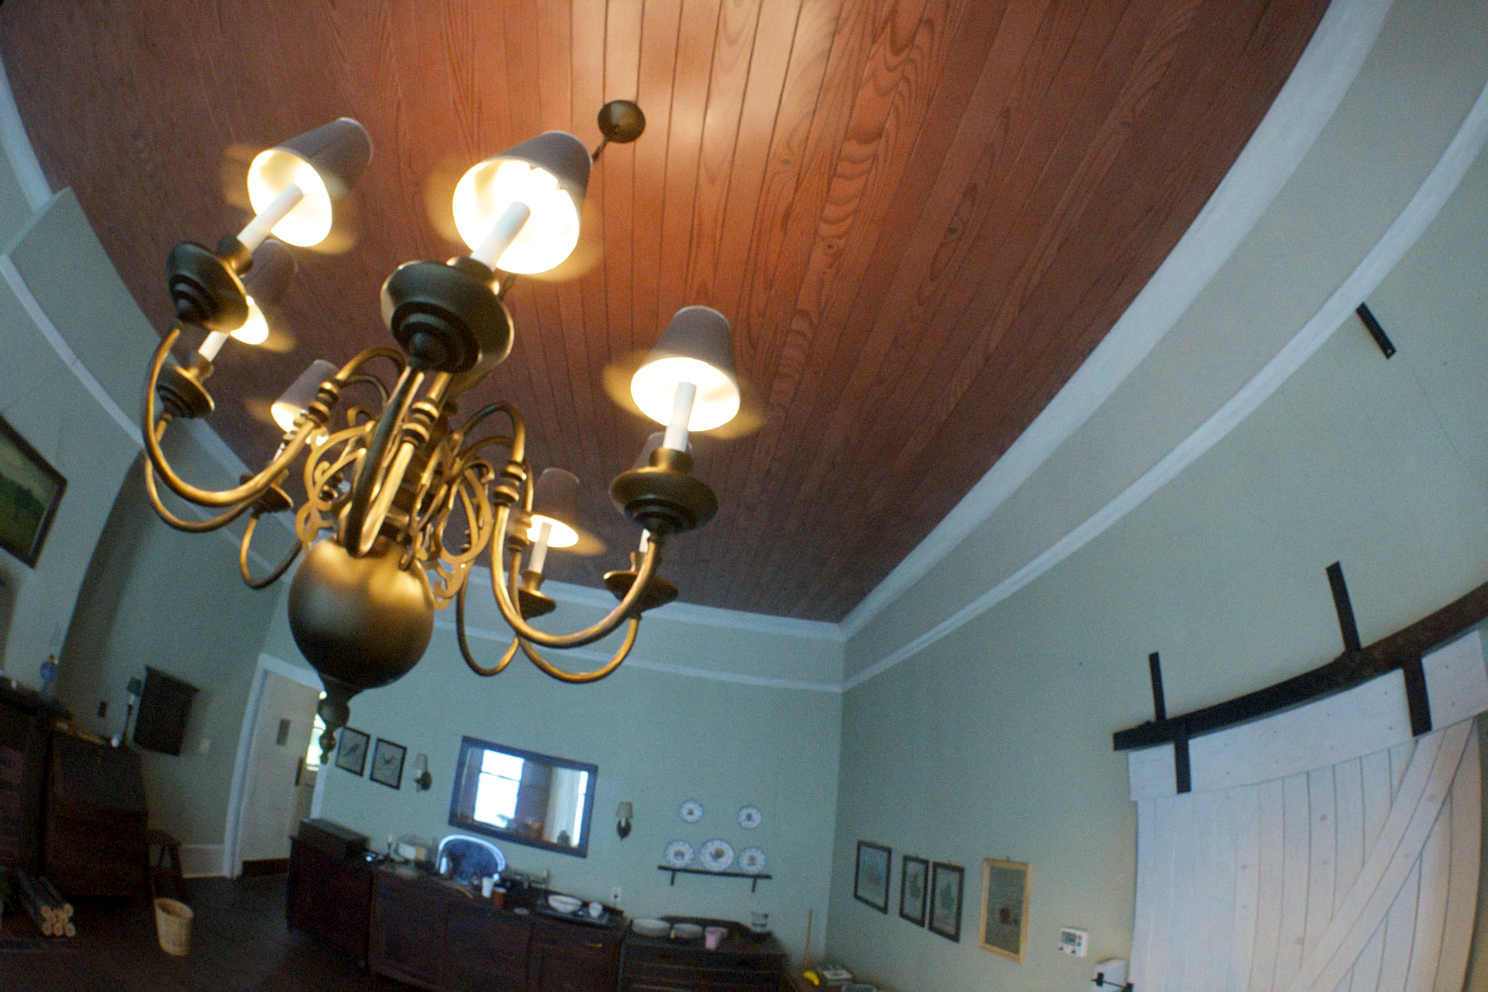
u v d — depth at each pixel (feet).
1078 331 5.244
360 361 1.638
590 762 12.006
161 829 5.767
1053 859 4.684
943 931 6.154
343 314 5.723
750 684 13.693
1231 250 3.459
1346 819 1.596
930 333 5.640
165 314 5.246
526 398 7.209
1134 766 3.784
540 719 12.279
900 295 5.245
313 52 2.658
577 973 8.109
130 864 3.768
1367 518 2.128
